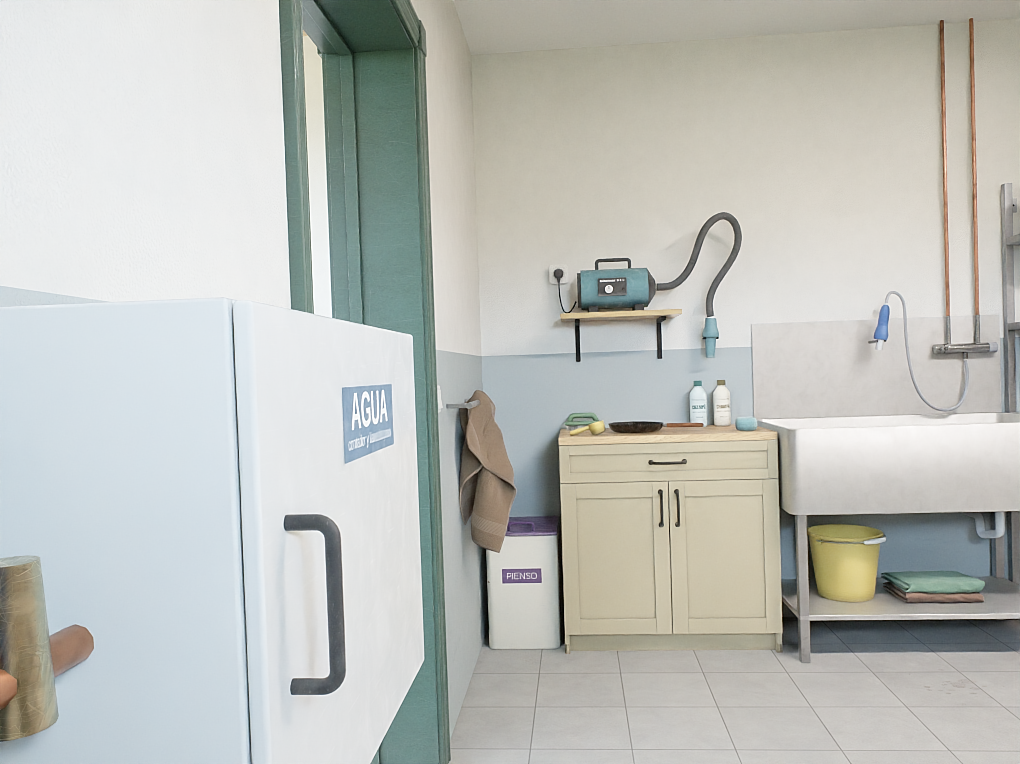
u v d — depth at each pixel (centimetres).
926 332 346.8
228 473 53.5
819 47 348.6
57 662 50.8
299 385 62.1
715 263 354.3
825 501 295.3
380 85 224.3
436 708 227.4
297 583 60.3
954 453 291.3
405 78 223.6
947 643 316.3
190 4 90.7
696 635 318.0
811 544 324.2
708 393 356.0
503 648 326.2
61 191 66.6
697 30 342.8
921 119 345.9
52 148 65.6
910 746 233.4
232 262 99.7
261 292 108.7
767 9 324.8
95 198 71.3
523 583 324.9
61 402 54.3
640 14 325.3
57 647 51.3
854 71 347.6
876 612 300.7
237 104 102.8
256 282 107.1
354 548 75.8
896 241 348.0
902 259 348.0
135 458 54.0
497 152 360.8
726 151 352.8
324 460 67.7
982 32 343.1
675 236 355.4
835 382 350.4
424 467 226.0
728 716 257.3
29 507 54.7
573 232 359.0
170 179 84.8
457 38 316.5
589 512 315.9
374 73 224.3
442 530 233.2
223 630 53.8
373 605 82.0
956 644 314.9
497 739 246.7
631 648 320.1
